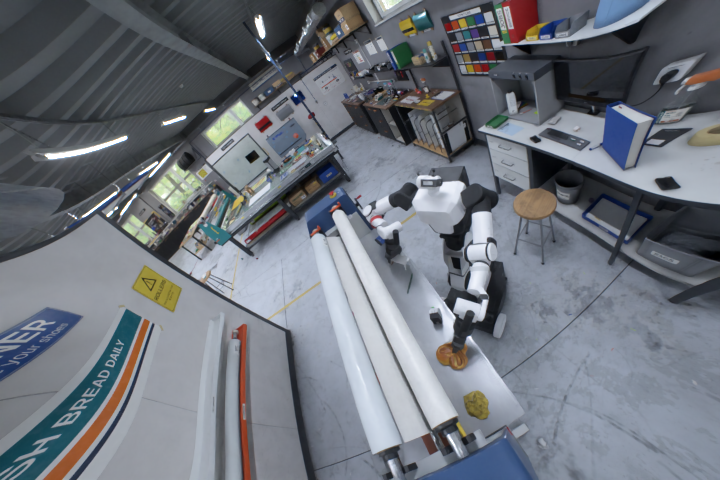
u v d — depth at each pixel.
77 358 0.896
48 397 0.792
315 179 4.825
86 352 0.933
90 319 1.029
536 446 1.100
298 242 4.378
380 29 3.385
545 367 1.388
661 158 0.964
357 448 1.670
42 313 0.892
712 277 1.032
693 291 1.016
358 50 4.703
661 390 0.976
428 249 2.678
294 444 1.763
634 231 1.362
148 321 1.399
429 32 2.545
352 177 4.925
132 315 1.303
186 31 2.467
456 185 1.108
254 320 2.531
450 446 0.551
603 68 1.098
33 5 1.394
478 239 0.976
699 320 1.055
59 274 1.015
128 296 1.355
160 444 0.953
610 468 0.917
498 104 1.989
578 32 1.081
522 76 1.505
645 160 1.007
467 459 0.470
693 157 0.895
